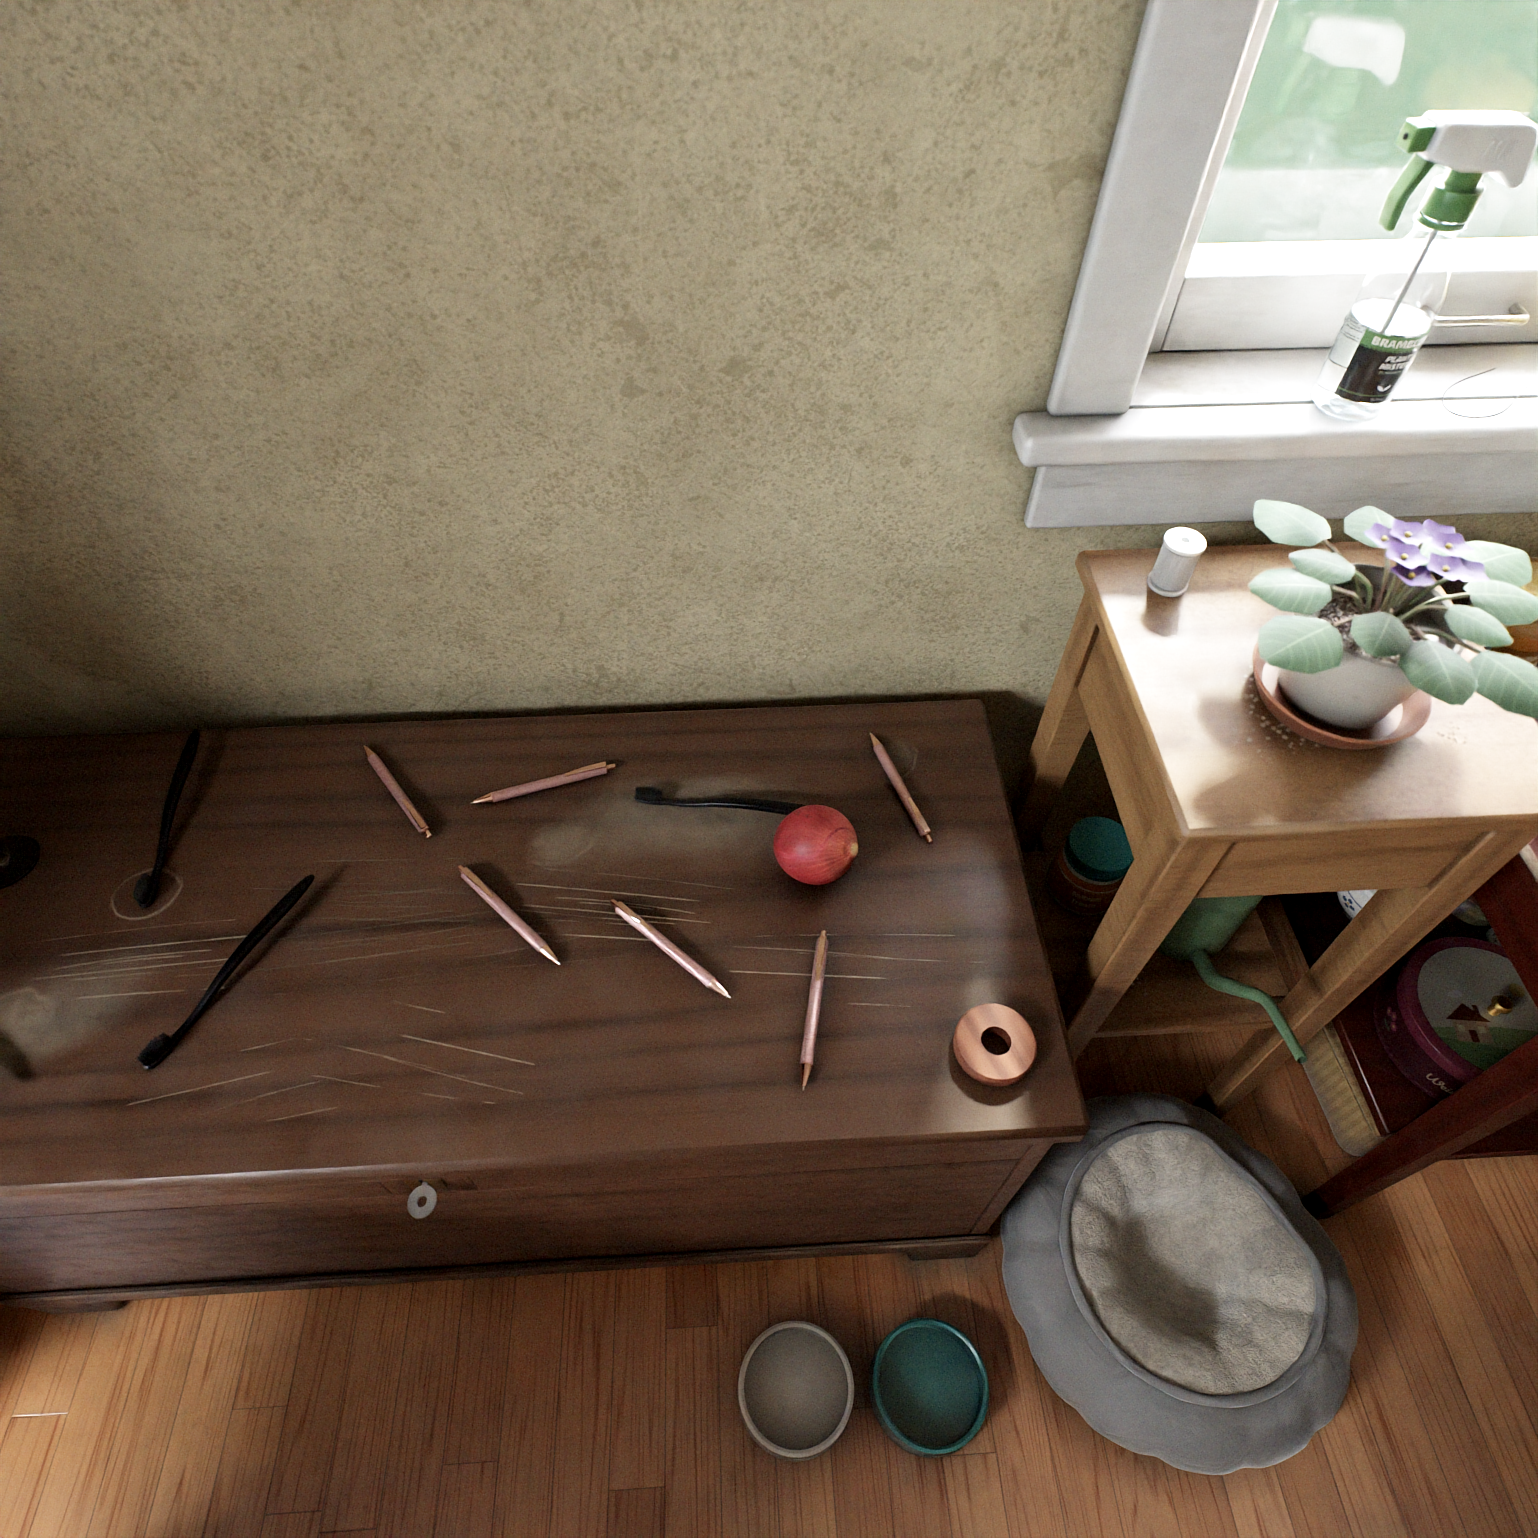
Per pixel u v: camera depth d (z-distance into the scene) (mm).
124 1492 996
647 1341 1081
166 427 776
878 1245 1050
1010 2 588
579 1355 1072
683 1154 744
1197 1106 1211
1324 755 699
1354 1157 1206
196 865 892
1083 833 1029
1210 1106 1176
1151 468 841
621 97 616
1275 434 787
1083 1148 1095
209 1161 735
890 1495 999
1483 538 947
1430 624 684
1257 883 754
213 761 965
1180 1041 1295
